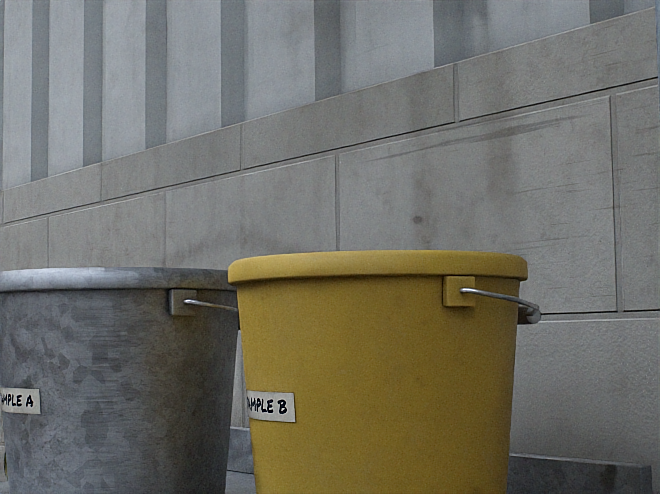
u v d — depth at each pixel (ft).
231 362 3.896
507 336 3.248
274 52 5.726
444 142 4.446
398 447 3.044
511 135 4.169
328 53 5.458
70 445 3.579
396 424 3.043
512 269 3.209
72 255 7.002
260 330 3.216
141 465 3.597
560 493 3.730
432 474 3.063
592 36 3.890
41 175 8.026
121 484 3.580
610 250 3.797
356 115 4.879
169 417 3.638
